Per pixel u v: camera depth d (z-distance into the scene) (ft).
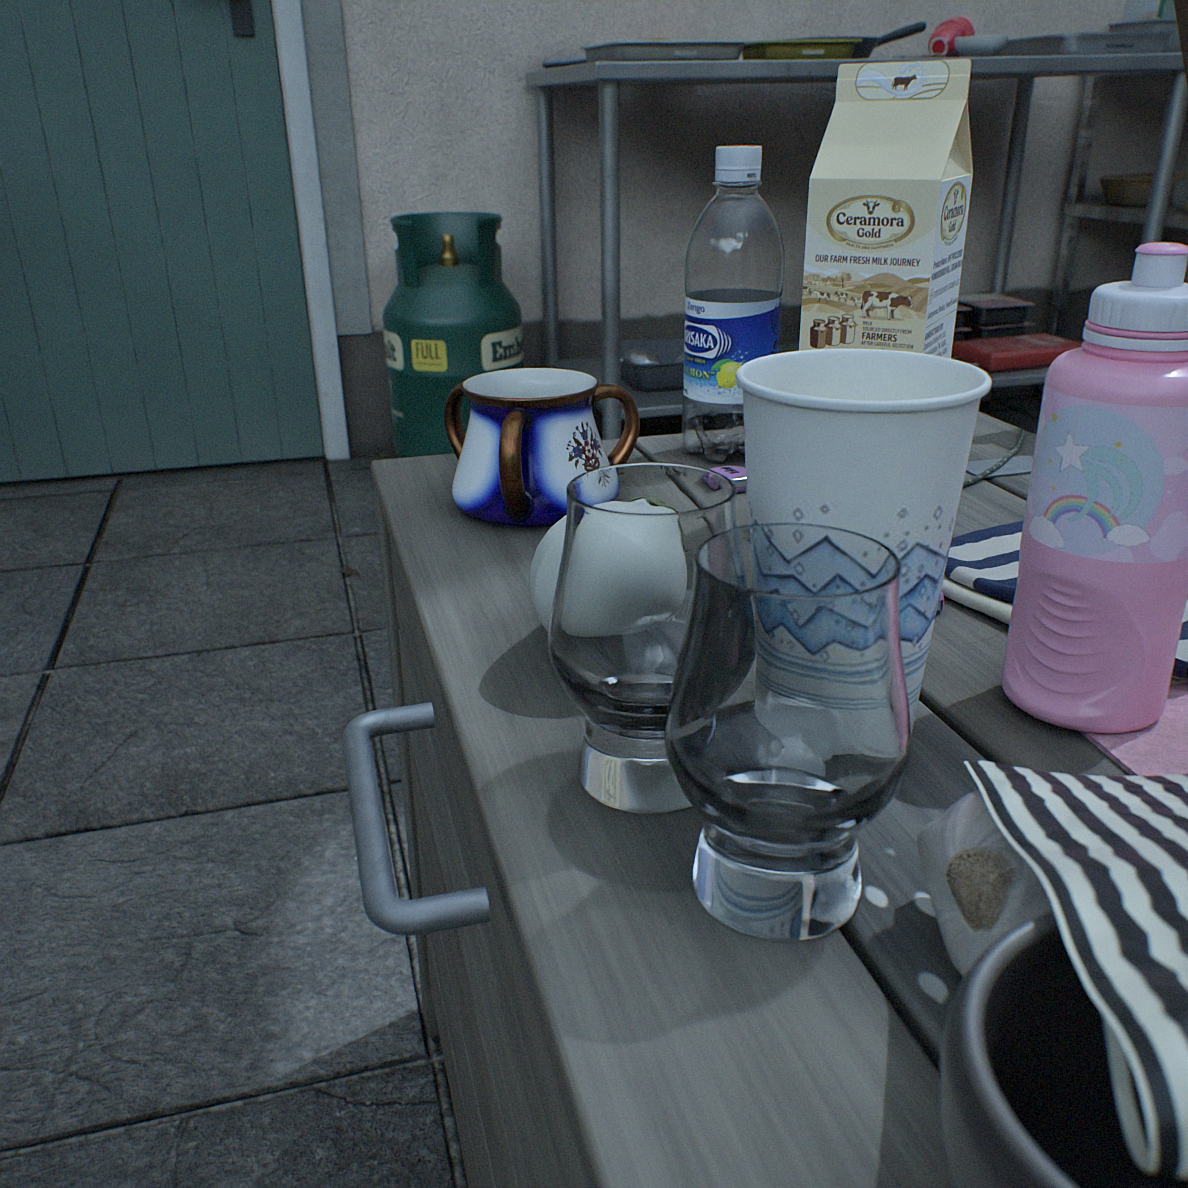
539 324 9.162
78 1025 3.496
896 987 1.133
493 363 7.889
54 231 8.016
